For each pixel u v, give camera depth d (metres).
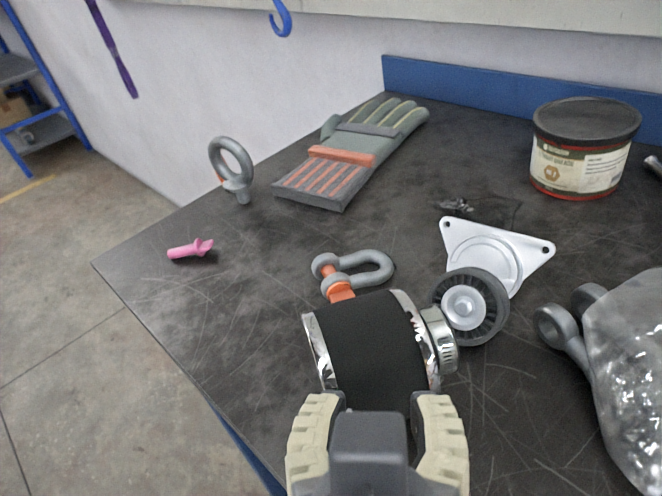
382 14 0.658
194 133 1.576
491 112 0.656
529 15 0.511
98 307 1.785
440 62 0.686
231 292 0.455
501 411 0.314
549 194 0.484
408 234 0.477
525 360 0.341
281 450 0.320
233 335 0.411
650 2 0.425
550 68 0.571
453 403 0.324
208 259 0.503
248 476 1.168
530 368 0.335
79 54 2.055
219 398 0.362
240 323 0.421
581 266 0.402
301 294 0.436
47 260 2.107
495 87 0.629
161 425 1.327
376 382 0.263
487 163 0.555
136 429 1.331
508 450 0.293
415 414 0.219
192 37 1.202
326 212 0.534
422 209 0.506
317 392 0.326
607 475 0.272
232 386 0.368
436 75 0.690
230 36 1.066
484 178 0.532
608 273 0.391
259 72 1.063
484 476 0.284
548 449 0.289
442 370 0.299
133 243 0.554
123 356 1.562
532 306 0.378
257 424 0.338
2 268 2.121
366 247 0.473
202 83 1.312
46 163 3.010
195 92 1.381
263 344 0.397
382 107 0.669
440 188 0.531
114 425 1.355
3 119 3.087
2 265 2.141
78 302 1.830
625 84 0.520
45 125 3.121
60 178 2.787
